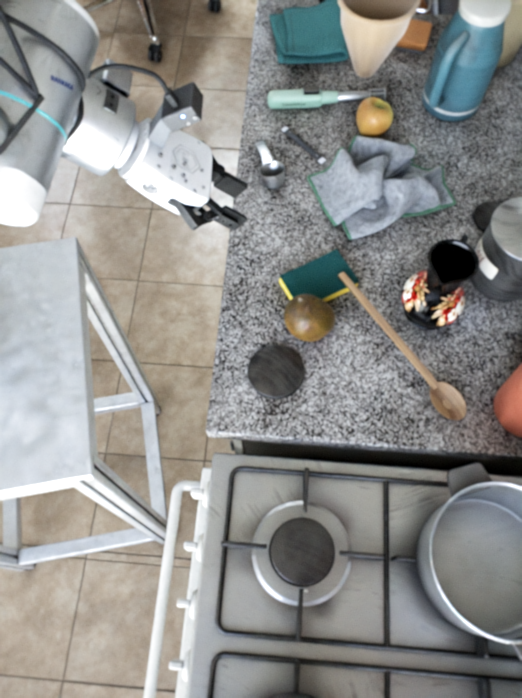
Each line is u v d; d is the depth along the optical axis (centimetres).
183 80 240.1
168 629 158.5
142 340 193.2
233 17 254.9
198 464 176.5
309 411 91.0
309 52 119.2
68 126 58.0
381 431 89.6
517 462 94.2
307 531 83.8
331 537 83.7
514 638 69.9
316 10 123.8
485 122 114.2
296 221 105.3
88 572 164.5
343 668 79.0
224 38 249.7
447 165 110.1
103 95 67.3
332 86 118.5
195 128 229.7
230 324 97.2
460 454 89.6
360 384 92.7
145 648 156.7
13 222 58.0
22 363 92.6
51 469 85.8
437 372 93.4
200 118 67.5
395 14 81.9
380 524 86.5
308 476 85.7
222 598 82.7
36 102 52.9
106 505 105.4
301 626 77.7
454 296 88.4
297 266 101.6
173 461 176.9
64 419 88.9
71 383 91.2
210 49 247.2
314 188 107.7
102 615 160.1
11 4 53.8
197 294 199.9
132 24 253.8
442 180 107.5
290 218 105.6
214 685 78.4
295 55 120.8
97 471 89.1
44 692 152.9
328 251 102.7
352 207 101.8
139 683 153.5
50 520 170.4
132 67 62.6
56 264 99.9
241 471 89.9
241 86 238.5
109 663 155.4
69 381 91.3
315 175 108.9
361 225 102.6
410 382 92.8
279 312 98.0
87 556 166.2
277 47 122.3
